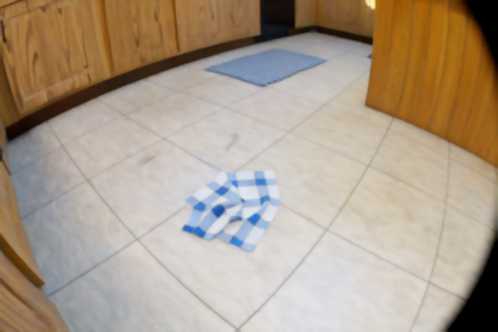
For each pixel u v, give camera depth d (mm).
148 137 1018
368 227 589
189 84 1467
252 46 2199
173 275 533
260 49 2097
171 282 518
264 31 2160
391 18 854
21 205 711
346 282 474
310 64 1690
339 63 1769
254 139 962
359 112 1109
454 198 600
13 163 926
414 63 872
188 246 599
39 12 907
